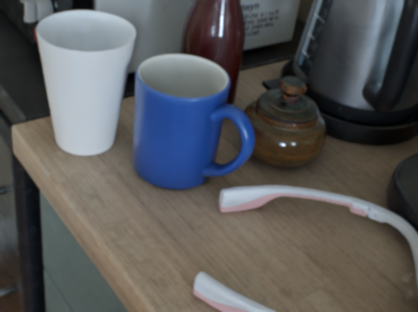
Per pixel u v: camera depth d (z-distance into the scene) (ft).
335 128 2.129
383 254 1.698
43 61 1.737
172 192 1.808
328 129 2.142
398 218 1.730
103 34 1.899
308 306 1.512
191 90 1.888
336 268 1.632
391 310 1.532
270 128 1.886
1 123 2.300
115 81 1.764
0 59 2.461
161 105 1.650
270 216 1.774
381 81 2.056
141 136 1.752
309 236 1.723
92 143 1.872
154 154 1.748
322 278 1.596
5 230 2.586
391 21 1.955
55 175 1.805
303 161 1.921
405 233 1.706
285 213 1.792
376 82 2.040
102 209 1.710
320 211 1.819
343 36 2.030
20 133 1.955
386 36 1.980
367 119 2.126
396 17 1.949
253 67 2.689
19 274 2.586
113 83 1.762
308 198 1.781
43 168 1.832
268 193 1.760
